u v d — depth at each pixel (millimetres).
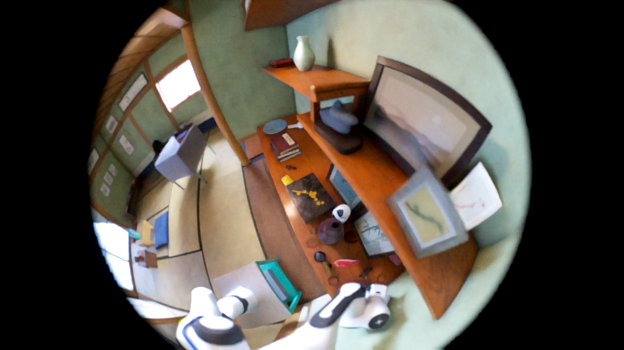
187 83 1433
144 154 1465
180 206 1321
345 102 640
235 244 1078
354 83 321
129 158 1028
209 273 829
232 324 85
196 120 2120
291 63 701
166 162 975
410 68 189
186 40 296
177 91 1398
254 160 1790
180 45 677
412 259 183
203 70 632
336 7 244
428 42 116
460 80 104
